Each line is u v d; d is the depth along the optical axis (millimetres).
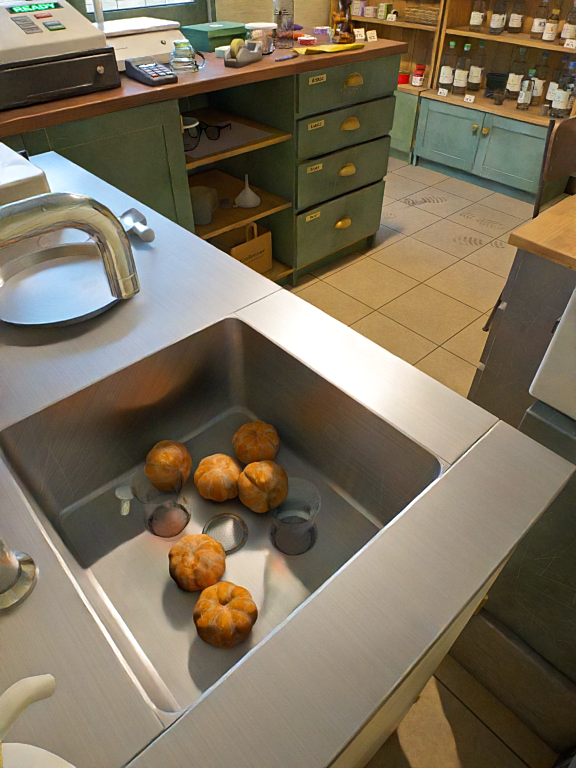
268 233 2065
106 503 589
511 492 422
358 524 569
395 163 3422
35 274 678
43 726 297
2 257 722
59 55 1224
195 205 1957
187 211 1644
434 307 2141
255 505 555
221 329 615
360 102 2140
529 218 2793
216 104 2051
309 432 601
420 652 329
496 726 1018
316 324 598
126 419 579
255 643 474
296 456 640
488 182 3070
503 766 967
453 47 3007
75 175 957
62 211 247
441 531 396
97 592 506
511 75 2837
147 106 1373
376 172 2207
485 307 2142
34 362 548
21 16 1252
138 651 467
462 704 1050
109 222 267
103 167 1387
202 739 293
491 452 454
